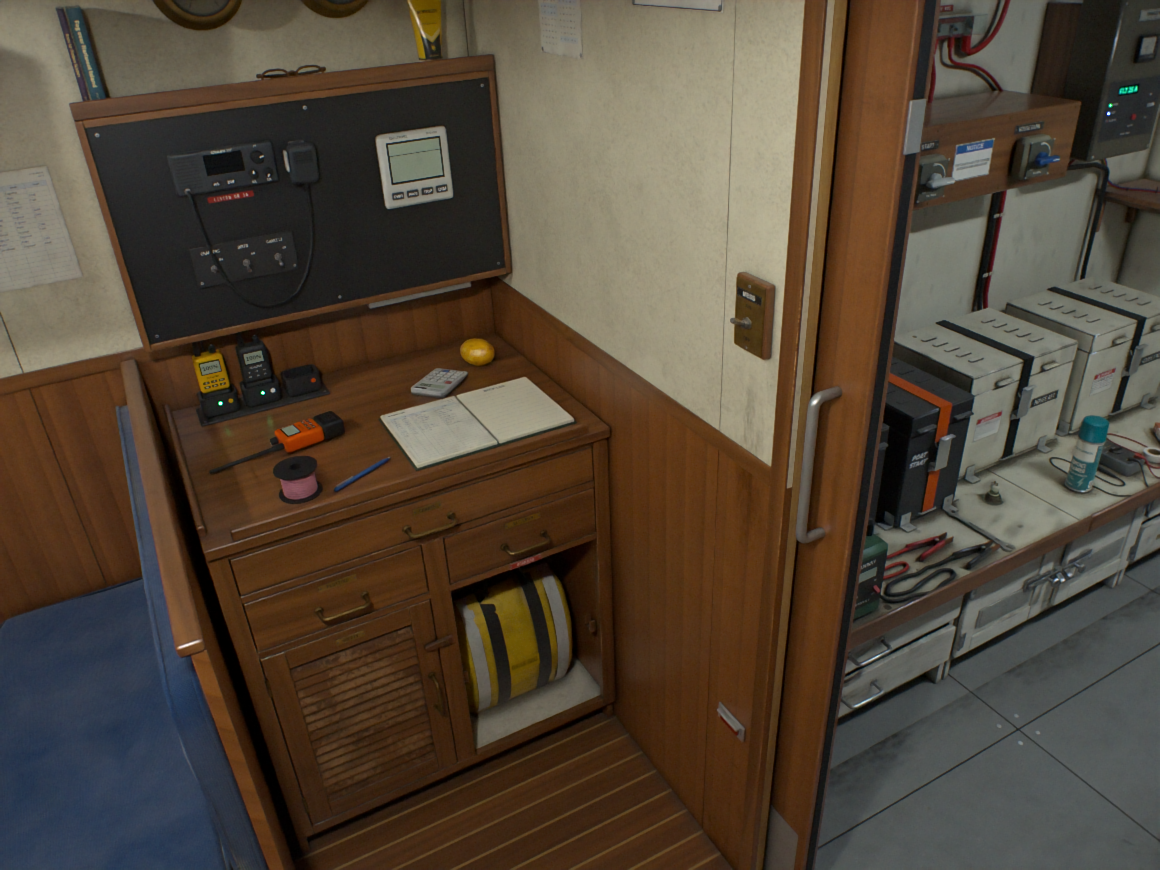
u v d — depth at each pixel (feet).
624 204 4.968
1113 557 8.102
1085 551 7.761
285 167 5.606
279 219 5.725
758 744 5.282
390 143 5.798
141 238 5.379
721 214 4.196
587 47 4.852
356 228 5.993
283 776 5.890
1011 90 7.814
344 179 5.815
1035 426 8.097
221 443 5.937
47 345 5.810
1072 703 7.270
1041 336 7.960
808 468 4.116
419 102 5.833
